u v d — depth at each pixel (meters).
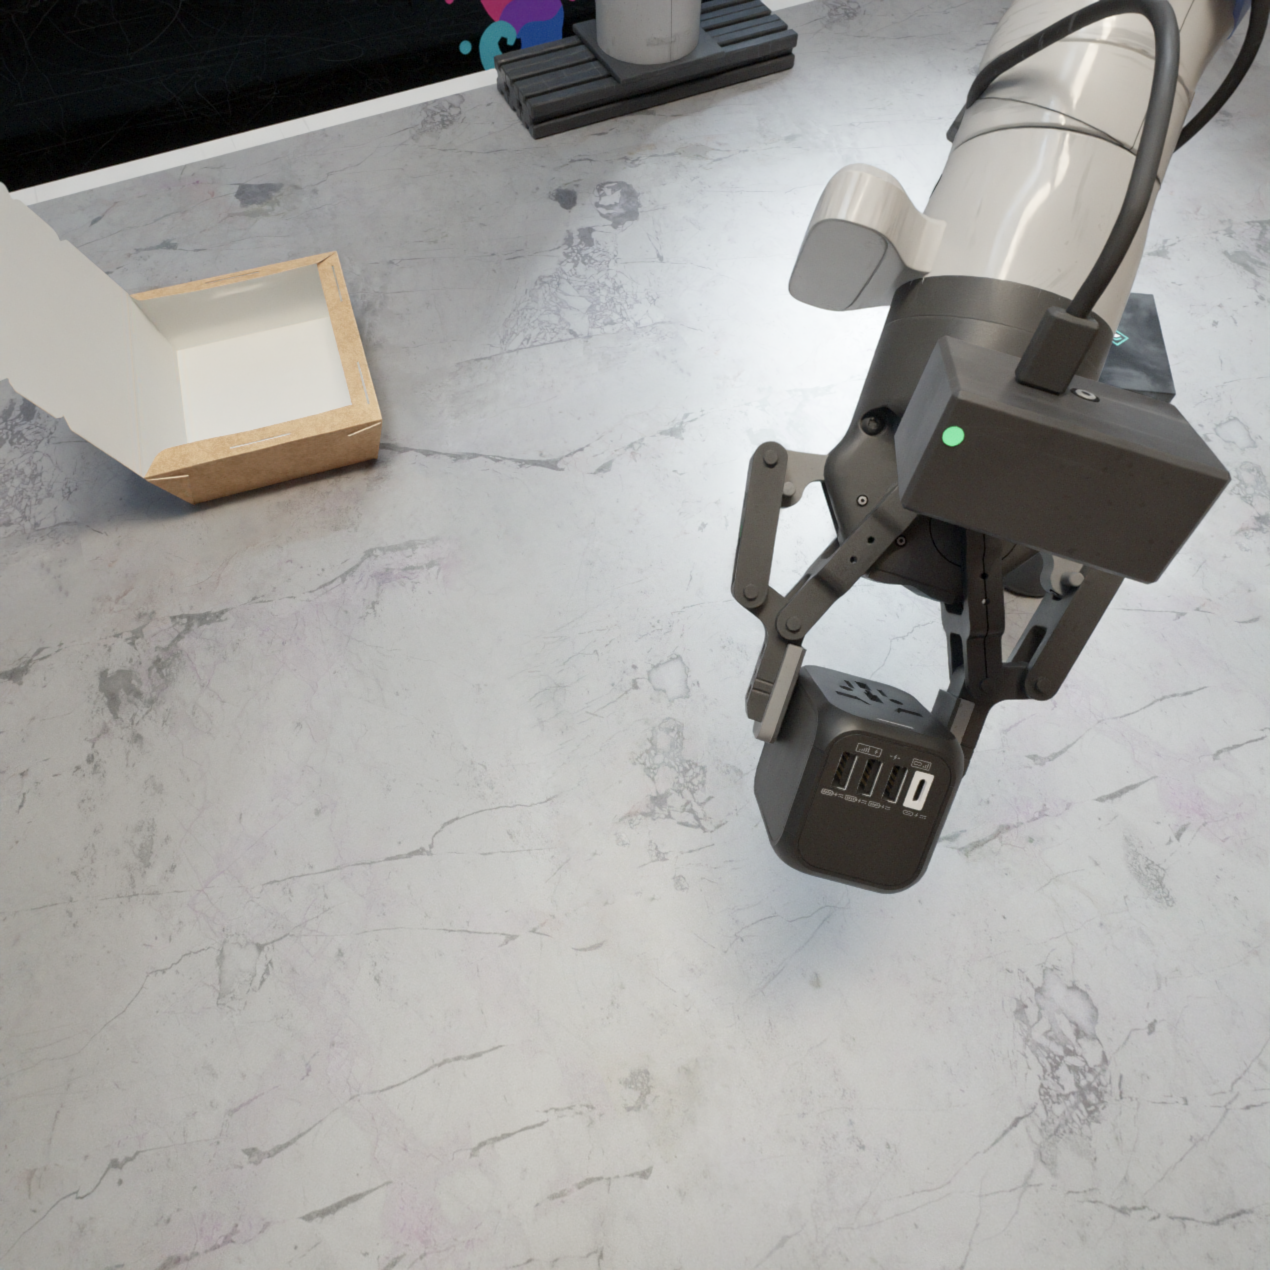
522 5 1.276
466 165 0.751
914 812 0.282
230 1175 0.379
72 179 0.751
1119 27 0.267
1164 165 0.283
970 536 0.298
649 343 0.639
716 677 0.500
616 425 0.598
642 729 0.484
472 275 0.679
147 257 0.693
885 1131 0.386
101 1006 0.414
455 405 0.609
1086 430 0.199
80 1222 0.371
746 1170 0.379
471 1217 0.371
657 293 0.666
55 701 0.496
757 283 0.671
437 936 0.429
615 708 0.491
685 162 0.751
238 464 0.540
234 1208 0.373
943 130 0.772
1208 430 0.591
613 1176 0.378
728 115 0.786
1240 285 0.665
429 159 0.756
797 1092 0.394
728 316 0.652
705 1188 0.376
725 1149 0.383
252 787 0.469
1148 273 0.673
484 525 0.556
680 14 0.736
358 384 0.559
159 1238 0.368
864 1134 0.385
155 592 0.533
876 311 0.654
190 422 0.602
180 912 0.436
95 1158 0.383
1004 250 0.275
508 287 0.671
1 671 0.506
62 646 0.514
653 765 0.473
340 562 0.543
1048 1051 0.401
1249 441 0.586
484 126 0.781
